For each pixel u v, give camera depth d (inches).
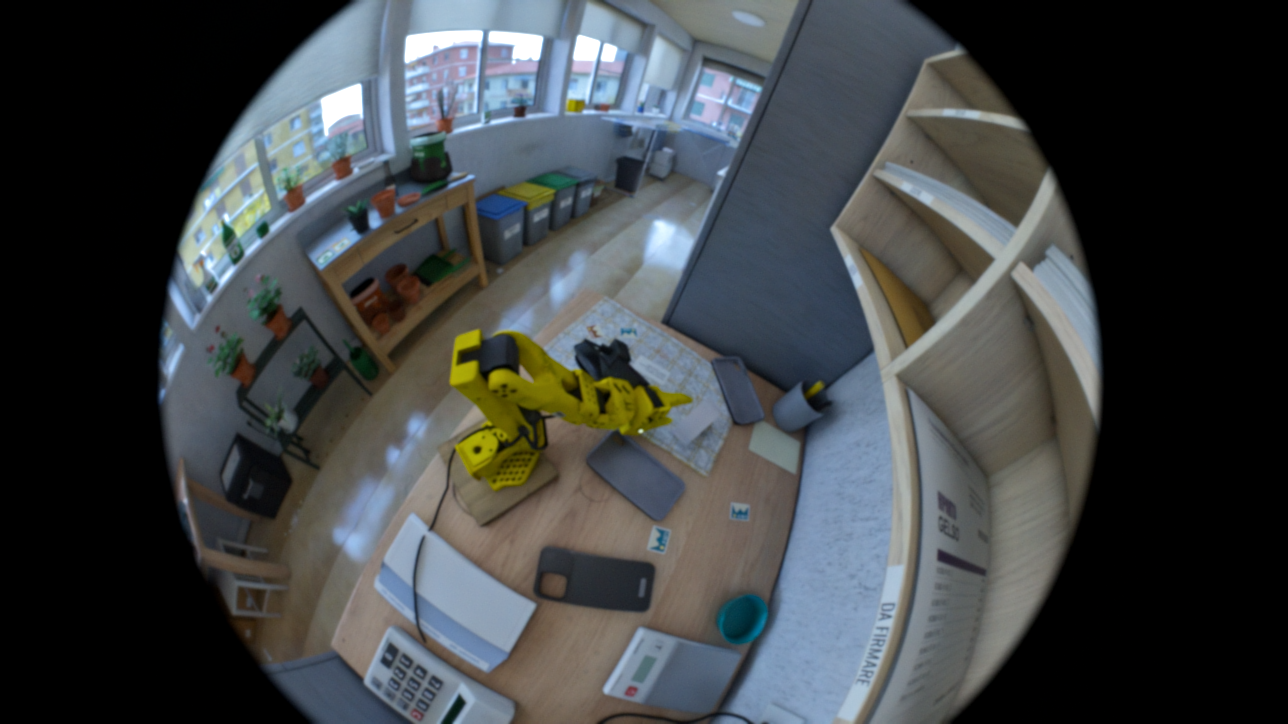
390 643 6.55
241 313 13.62
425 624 8.67
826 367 20.46
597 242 88.06
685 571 14.30
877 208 9.53
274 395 26.22
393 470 39.14
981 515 3.18
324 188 22.43
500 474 14.06
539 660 9.69
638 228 99.37
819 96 7.22
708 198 141.73
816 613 9.84
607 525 15.06
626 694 8.66
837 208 11.75
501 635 9.68
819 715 3.93
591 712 8.06
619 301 74.06
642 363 21.57
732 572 14.61
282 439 23.59
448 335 57.13
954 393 4.04
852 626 7.11
